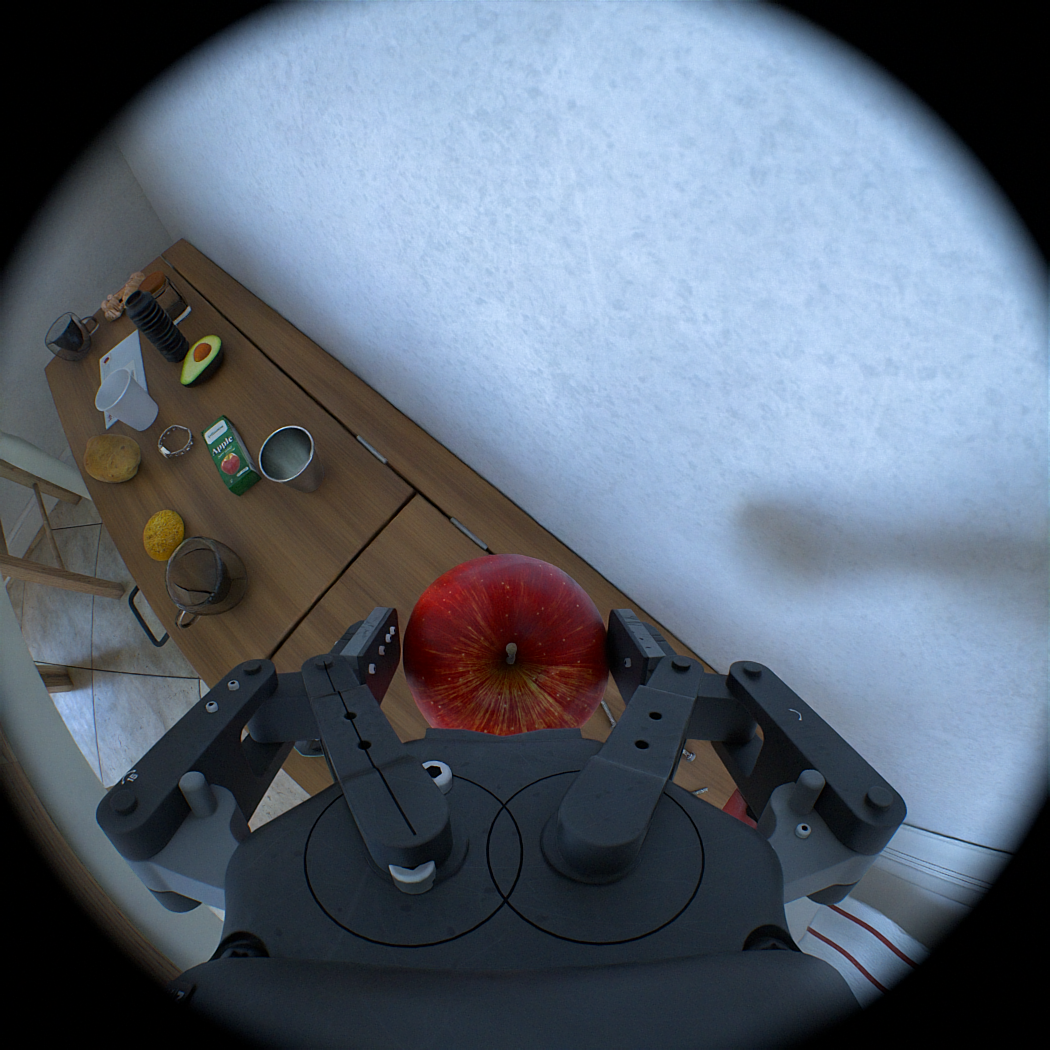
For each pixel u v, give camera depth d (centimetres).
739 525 25.3
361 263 29.6
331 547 48.3
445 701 10.8
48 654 68.9
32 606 70.9
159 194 47.3
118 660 74.7
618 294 17.7
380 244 25.8
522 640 12.3
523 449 39.1
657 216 13.0
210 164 27.9
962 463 10.5
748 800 7.2
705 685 9.3
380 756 5.5
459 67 10.6
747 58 5.8
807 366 13.7
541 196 15.3
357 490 50.7
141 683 74.7
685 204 11.8
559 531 50.5
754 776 7.2
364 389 54.7
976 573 12.6
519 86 10.6
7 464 52.3
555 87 10.0
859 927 31.4
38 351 53.2
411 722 44.1
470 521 51.6
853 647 24.8
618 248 15.5
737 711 8.6
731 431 19.8
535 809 5.3
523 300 22.4
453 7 7.8
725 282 13.5
